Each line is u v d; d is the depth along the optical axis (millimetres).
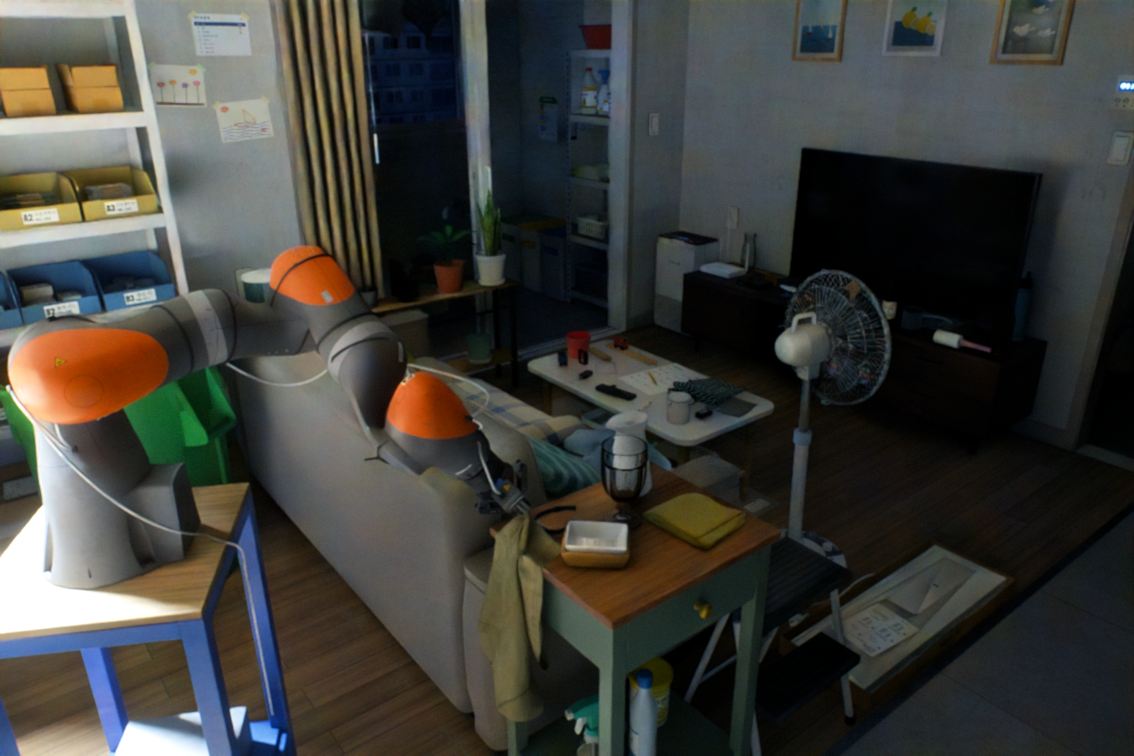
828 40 3953
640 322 5072
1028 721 2136
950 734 2099
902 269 3709
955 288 3535
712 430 2819
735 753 1835
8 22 2776
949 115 3593
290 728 1977
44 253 3037
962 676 2288
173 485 1449
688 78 4712
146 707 2210
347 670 2333
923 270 3630
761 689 1935
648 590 1452
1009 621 2501
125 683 2294
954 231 3479
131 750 1760
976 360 3327
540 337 4922
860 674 2226
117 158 3091
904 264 3695
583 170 5103
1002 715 2156
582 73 5417
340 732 2124
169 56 3097
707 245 4708
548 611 1584
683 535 1591
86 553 1400
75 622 1326
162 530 1460
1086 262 3303
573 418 2742
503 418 2811
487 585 1738
